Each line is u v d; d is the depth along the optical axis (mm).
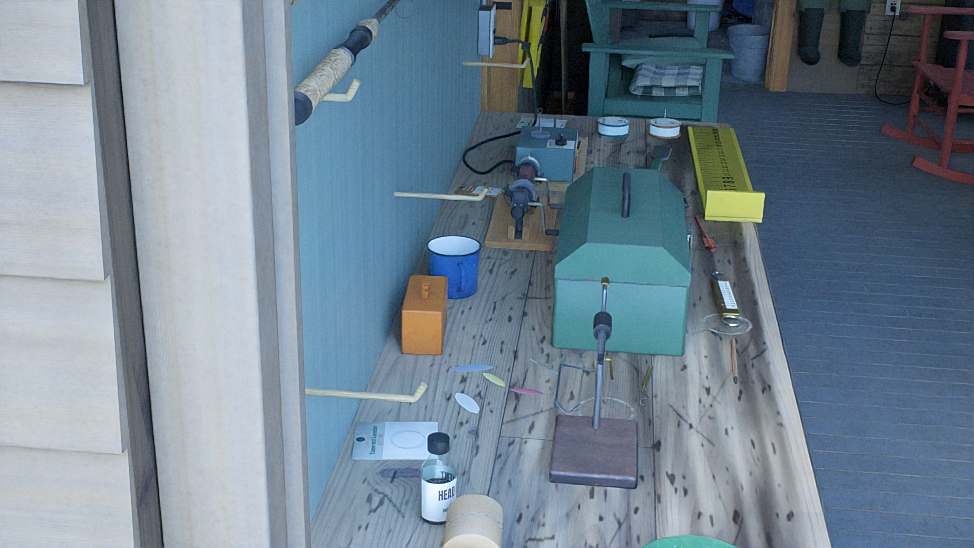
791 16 6764
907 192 5426
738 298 2128
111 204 896
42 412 943
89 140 861
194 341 966
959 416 3631
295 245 987
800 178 5566
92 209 876
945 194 5414
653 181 2128
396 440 1672
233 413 987
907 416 3624
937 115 6559
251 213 921
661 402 1790
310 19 1337
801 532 1505
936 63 6656
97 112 861
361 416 1734
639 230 1916
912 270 4627
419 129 2147
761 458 1657
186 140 903
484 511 1429
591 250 1869
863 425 3571
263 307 966
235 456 1002
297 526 1083
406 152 2024
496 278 2182
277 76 930
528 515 1524
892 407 3673
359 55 1605
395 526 1496
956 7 6331
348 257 1615
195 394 984
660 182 2132
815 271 4596
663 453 1663
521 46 4296
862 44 6813
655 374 1868
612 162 2789
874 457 3412
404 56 1947
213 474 1011
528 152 2590
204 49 876
